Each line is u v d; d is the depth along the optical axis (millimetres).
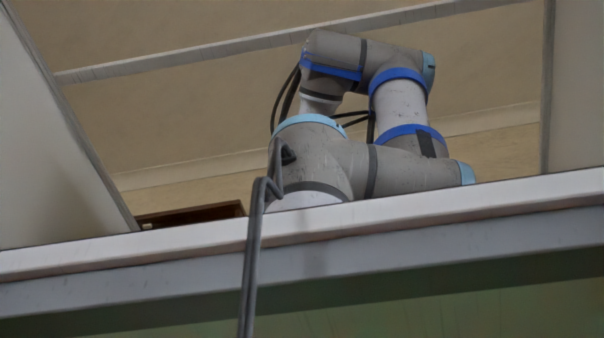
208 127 2921
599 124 1245
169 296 472
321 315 545
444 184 672
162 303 476
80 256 509
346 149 668
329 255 467
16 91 1471
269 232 483
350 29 1502
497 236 447
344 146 671
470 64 2671
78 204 1670
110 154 3041
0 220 1345
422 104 801
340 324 553
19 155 1446
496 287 456
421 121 765
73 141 1693
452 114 2846
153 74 2734
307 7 2511
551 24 1462
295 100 2811
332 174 638
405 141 712
